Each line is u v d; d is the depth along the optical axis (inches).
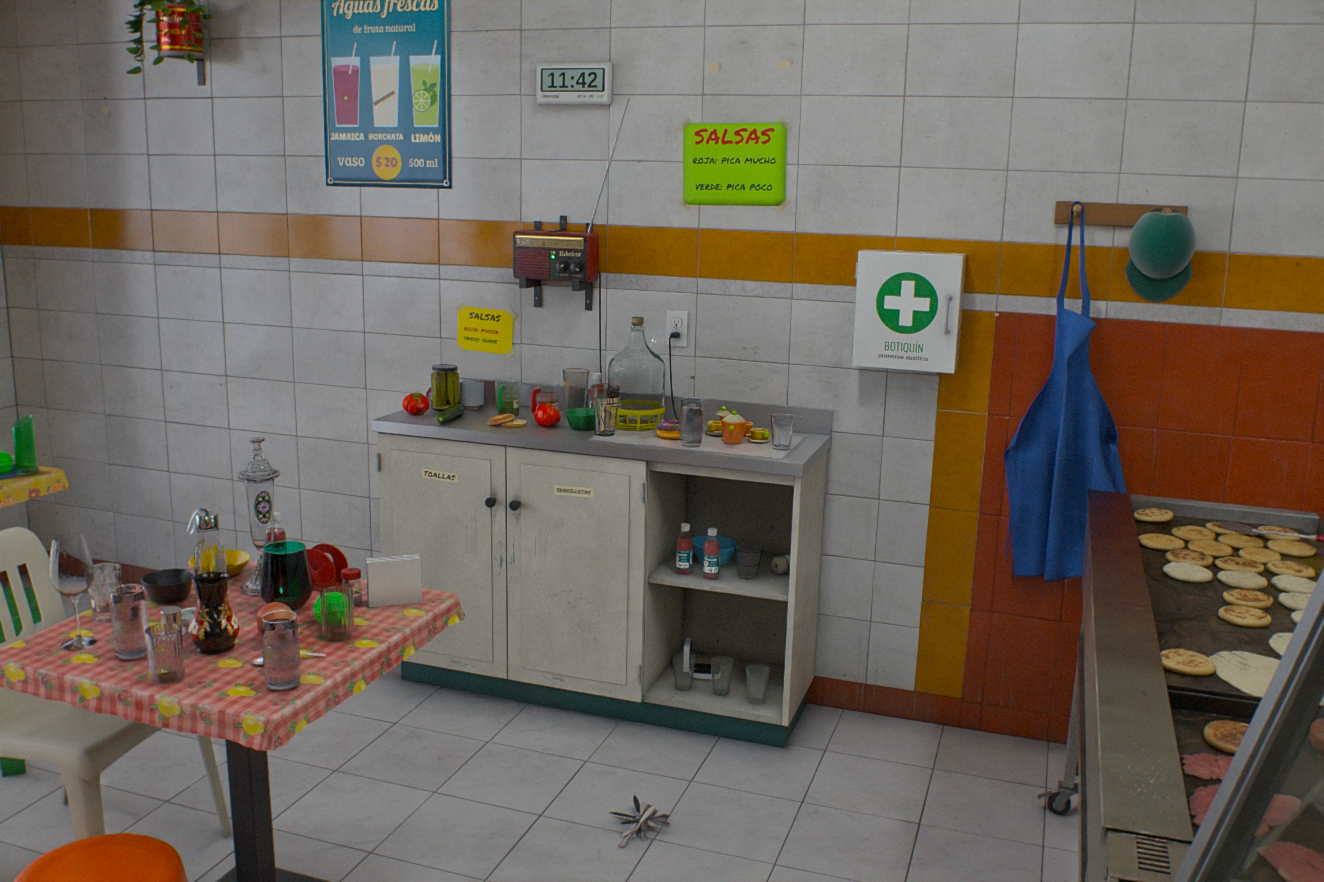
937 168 133.74
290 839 118.00
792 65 136.57
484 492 143.08
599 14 142.78
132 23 156.65
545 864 115.15
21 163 176.93
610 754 137.68
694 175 143.01
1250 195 123.65
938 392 138.89
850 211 137.88
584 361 152.93
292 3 156.13
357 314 162.68
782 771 134.65
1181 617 87.82
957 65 130.65
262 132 161.72
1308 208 122.06
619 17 142.05
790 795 129.37
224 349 171.35
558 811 124.93
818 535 144.10
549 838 119.76
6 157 177.67
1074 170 128.92
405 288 159.37
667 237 145.83
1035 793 130.68
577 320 152.07
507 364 156.66
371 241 159.58
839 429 143.71
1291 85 120.21
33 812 120.85
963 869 115.75
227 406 173.27
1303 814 59.90
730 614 153.28
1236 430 128.90
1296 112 120.56
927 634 145.39
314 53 156.58
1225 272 126.01
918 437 140.75
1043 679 141.79
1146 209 126.68
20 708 107.97
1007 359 135.49
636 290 148.63
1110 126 126.79
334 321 164.14
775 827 122.83
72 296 178.85
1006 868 116.00
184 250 170.10
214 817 121.45
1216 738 67.00
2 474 140.28
